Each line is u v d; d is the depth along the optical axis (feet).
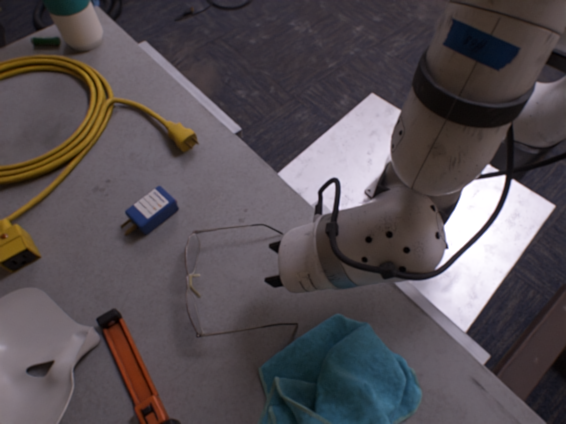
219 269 1.765
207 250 1.811
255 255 1.799
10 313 1.598
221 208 1.922
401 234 1.098
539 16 0.818
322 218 1.296
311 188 2.461
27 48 2.496
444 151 0.957
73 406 1.491
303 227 1.392
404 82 6.661
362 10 7.634
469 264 2.214
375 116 2.760
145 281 1.736
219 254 1.801
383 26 7.395
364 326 1.570
